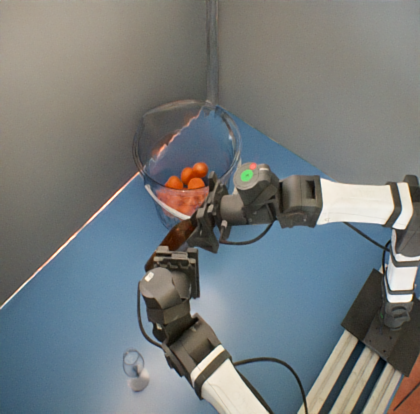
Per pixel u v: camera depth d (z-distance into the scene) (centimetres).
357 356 121.3
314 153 153.0
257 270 135.2
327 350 122.2
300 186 86.8
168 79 145.5
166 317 71.6
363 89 125.5
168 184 142.2
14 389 117.1
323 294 131.0
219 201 91.8
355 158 141.9
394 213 84.2
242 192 83.9
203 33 149.8
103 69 120.0
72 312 128.4
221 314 127.8
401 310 109.9
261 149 161.0
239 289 131.9
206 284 132.8
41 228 128.2
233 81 159.9
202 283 133.0
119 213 146.5
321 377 114.3
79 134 123.7
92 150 131.0
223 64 158.3
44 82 106.3
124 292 131.6
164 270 75.8
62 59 107.6
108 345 123.2
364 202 85.0
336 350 118.0
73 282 133.4
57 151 119.8
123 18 117.6
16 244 122.9
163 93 146.7
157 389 116.9
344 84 128.9
